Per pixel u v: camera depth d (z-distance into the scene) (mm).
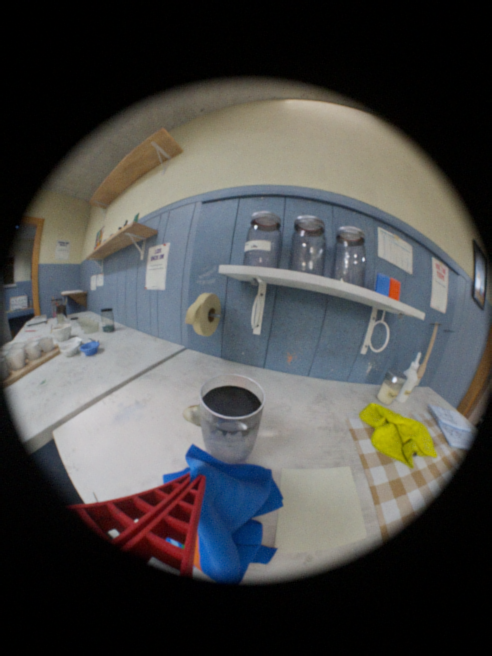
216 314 347
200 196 350
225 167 293
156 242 440
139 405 194
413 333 254
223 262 379
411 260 203
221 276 390
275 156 240
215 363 422
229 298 400
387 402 226
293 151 214
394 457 86
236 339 425
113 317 656
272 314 381
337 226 267
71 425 71
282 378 382
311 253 312
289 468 131
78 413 105
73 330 373
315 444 169
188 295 434
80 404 117
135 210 431
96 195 307
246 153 255
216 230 358
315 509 62
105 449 82
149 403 209
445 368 200
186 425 189
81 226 612
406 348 273
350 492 69
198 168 310
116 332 499
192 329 460
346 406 257
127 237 388
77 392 134
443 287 156
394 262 232
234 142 237
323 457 141
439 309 184
